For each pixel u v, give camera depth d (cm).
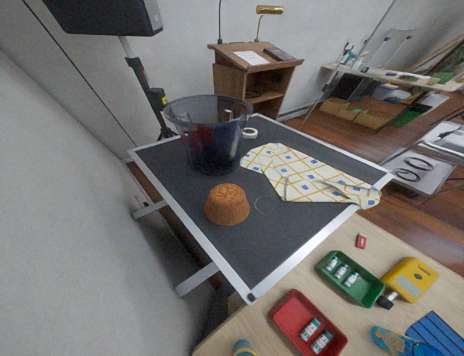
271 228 29.9
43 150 39.8
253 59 89.6
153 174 39.1
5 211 20.1
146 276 38.3
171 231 108.3
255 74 124.6
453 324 32.5
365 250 42.5
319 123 238.9
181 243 105.7
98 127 124.3
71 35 82.5
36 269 18.2
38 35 77.1
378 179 39.9
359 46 228.9
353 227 47.1
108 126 127.8
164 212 119.3
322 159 44.9
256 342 30.0
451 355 29.3
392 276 36.4
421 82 167.6
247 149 47.4
